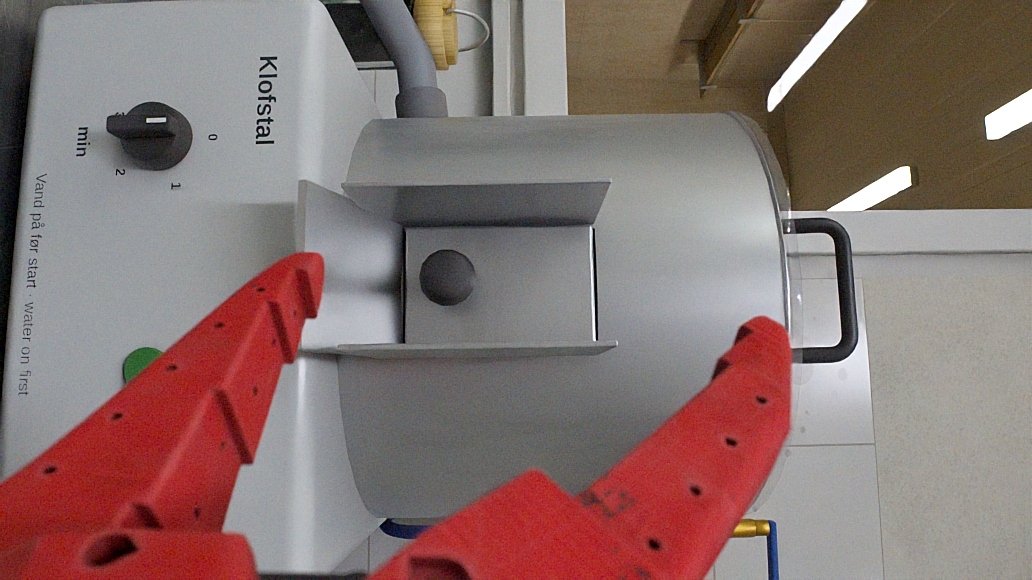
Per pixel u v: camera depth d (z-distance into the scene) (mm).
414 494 428
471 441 397
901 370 808
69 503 73
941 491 788
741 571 779
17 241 348
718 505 79
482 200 338
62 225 347
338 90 394
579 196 333
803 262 898
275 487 328
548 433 395
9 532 67
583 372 383
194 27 362
